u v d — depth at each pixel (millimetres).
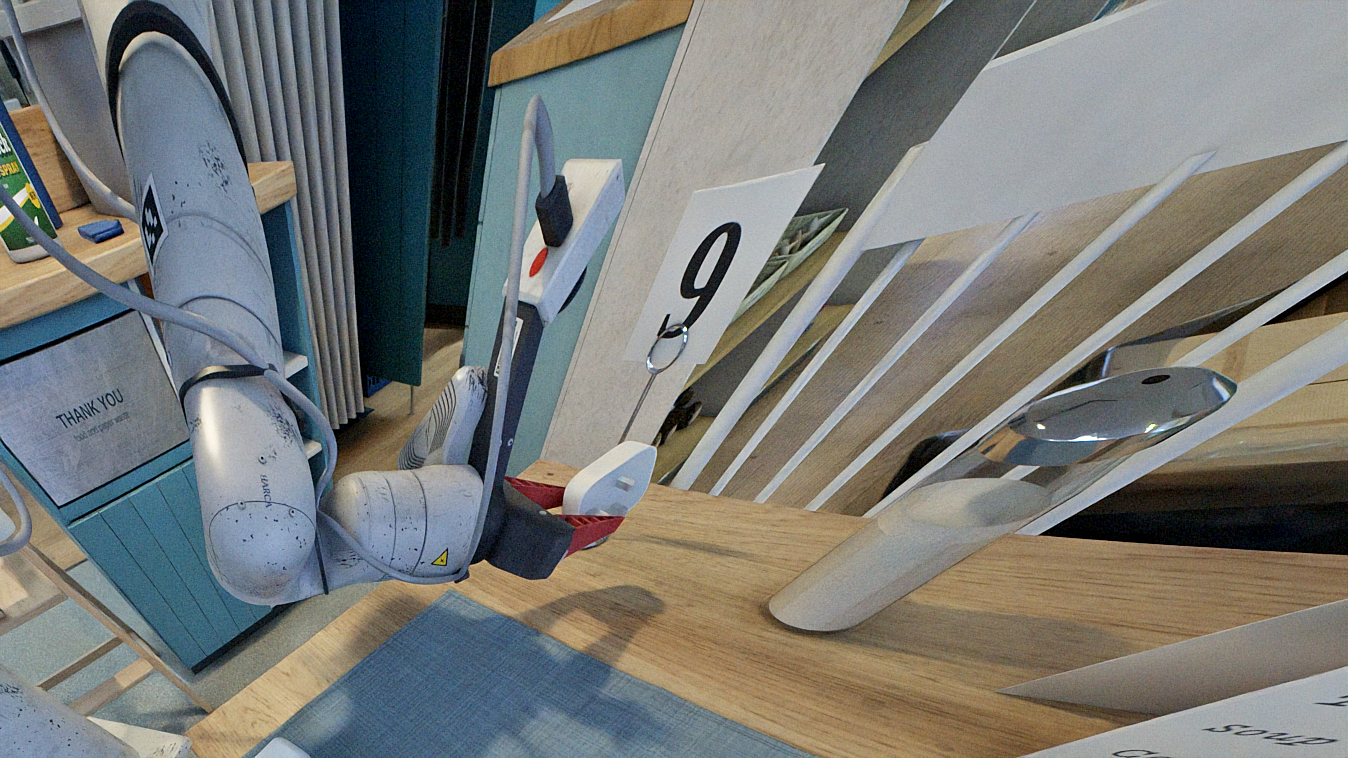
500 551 288
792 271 1189
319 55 1353
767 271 1163
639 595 399
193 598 1227
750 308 1150
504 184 1075
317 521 262
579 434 1230
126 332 819
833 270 513
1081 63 426
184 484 1018
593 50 902
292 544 204
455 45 1960
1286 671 251
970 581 348
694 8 819
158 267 194
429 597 452
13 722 236
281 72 1331
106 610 1303
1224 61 411
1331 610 229
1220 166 427
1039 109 438
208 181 185
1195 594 318
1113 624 315
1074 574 337
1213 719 234
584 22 898
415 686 388
